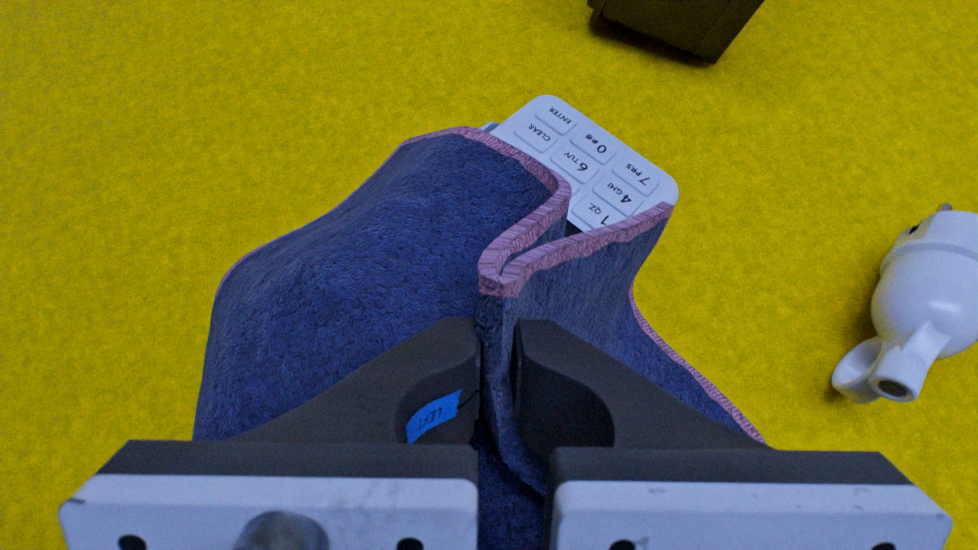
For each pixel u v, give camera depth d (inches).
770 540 2.19
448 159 7.44
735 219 9.12
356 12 10.64
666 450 2.48
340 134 9.79
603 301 6.79
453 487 2.20
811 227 9.05
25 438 8.23
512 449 4.92
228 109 10.00
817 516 2.15
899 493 2.27
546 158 8.06
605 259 6.20
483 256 4.79
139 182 9.56
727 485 2.27
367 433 3.12
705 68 10.08
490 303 4.46
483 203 7.04
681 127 9.69
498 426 4.70
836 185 9.28
